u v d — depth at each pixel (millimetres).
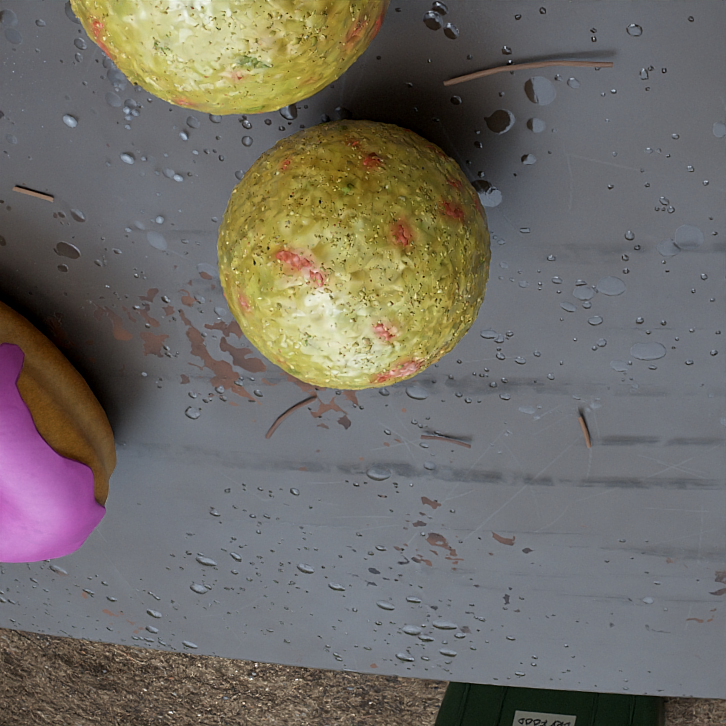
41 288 276
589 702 2200
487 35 200
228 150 232
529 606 334
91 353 290
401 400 277
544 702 2217
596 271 235
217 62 156
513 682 371
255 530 335
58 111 233
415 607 348
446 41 203
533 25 197
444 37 202
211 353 280
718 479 274
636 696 2192
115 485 334
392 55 207
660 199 218
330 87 215
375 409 282
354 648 376
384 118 218
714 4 186
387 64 209
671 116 204
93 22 158
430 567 329
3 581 402
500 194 226
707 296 233
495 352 258
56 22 216
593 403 264
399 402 278
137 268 263
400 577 337
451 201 195
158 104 227
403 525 316
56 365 277
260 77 160
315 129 200
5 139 242
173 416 302
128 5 152
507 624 344
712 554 297
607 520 295
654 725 2146
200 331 275
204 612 381
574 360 255
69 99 230
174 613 387
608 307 241
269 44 155
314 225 186
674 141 208
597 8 192
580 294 240
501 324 252
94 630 413
